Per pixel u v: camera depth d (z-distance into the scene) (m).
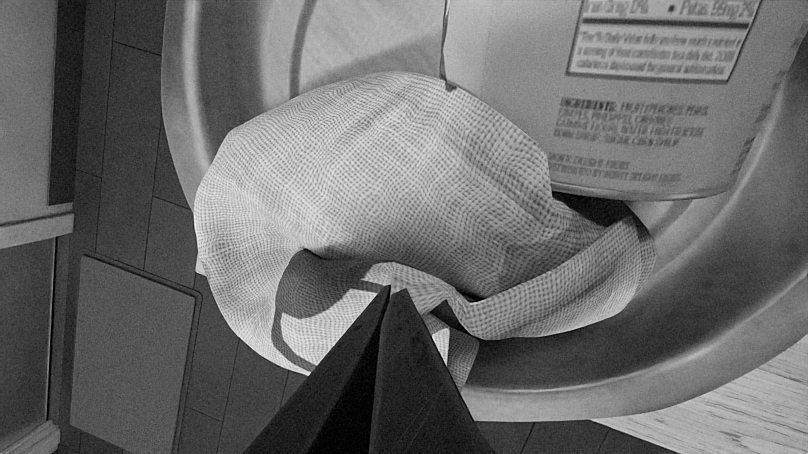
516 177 0.070
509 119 0.072
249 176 0.104
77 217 1.267
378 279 0.080
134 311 1.284
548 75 0.065
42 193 1.156
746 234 0.119
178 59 0.124
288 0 0.139
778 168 0.117
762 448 0.248
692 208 0.128
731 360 0.111
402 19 0.138
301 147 0.099
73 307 1.351
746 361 0.111
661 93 0.060
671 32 0.056
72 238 1.289
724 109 0.062
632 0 0.056
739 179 0.123
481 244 0.079
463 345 0.141
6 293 1.189
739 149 0.070
